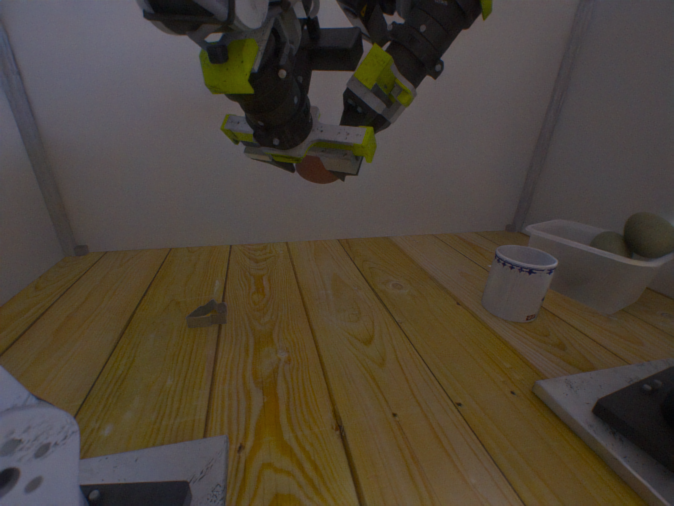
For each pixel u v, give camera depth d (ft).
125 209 2.116
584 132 2.252
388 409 1.074
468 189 2.616
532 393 1.155
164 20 0.648
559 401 1.060
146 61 1.803
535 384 1.143
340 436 0.978
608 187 2.123
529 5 2.110
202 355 1.287
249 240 2.398
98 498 0.702
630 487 0.865
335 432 0.990
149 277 1.877
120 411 1.038
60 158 1.915
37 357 1.251
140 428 0.984
